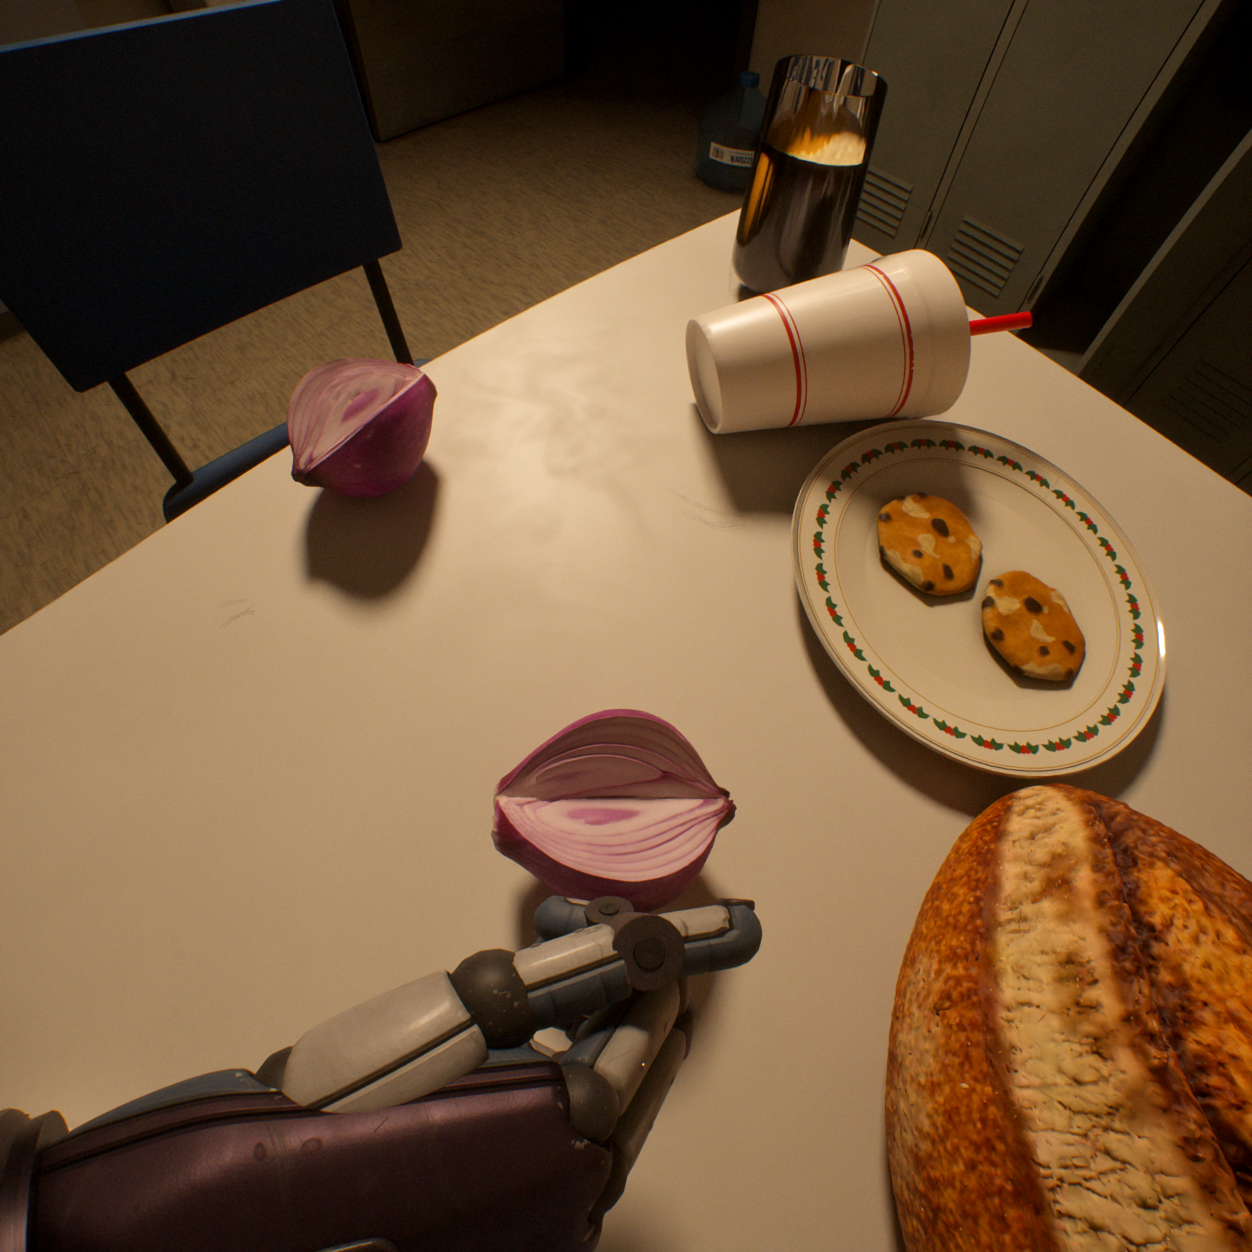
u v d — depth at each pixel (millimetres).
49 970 213
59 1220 72
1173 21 892
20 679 270
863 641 291
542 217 1798
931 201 1352
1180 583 334
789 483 349
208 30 460
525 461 347
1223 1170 129
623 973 111
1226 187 817
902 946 237
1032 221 1221
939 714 274
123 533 1188
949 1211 154
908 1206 169
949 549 319
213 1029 209
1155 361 1206
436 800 258
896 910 244
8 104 418
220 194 536
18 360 1435
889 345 308
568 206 1837
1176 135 1240
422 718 275
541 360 388
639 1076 109
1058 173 1129
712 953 117
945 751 261
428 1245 82
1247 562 346
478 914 237
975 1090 161
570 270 1661
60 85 428
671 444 358
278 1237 75
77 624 286
